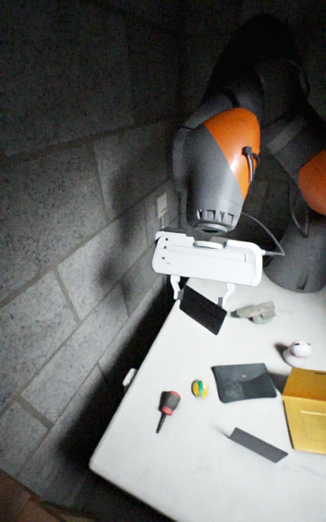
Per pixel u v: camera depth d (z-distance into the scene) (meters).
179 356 0.648
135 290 0.969
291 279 0.833
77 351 0.694
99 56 0.501
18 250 0.438
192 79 0.863
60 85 0.434
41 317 0.532
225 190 0.368
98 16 0.474
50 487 0.740
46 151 0.443
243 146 0.358
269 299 0.816
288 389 0.551
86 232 0.602
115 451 0.482
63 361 0.644
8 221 0.407
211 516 0.408
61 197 0.501
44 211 0.470
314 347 0.667
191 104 0.914
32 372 0.547
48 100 0.420
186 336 0.700
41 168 0.441
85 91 0.490
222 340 0.688
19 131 0.387
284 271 0.842
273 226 1.093
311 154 0.598
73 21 0.427
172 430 0.510
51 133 0.441
